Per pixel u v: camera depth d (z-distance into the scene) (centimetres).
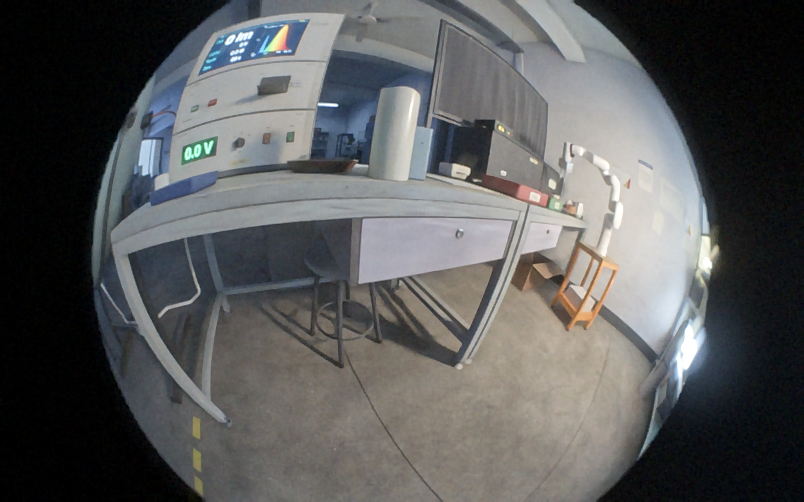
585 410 51.2
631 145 66.6
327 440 48.4
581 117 110.7
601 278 132.8
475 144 98.9
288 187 25.0
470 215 45.1
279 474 28.2
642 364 56.8
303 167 37.1
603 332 108.1
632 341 86.6
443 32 65.7
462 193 41.0
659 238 60.5
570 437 40.5
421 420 62.3
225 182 27.9
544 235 75.6
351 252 35.5
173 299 74.2
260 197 23.3
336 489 30.3
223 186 23.0
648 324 70.0
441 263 48.2
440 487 34.8
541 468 31.8
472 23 112.6
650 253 74.0
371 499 29.0
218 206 20.0
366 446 49.6
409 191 35.0
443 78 87.4
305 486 27.7
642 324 78.3
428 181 45.0
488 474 37.3
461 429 58.4
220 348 66.2
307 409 58.1
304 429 49.8
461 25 125.1
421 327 111.8
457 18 109.3
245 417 43.5
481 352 97.8
